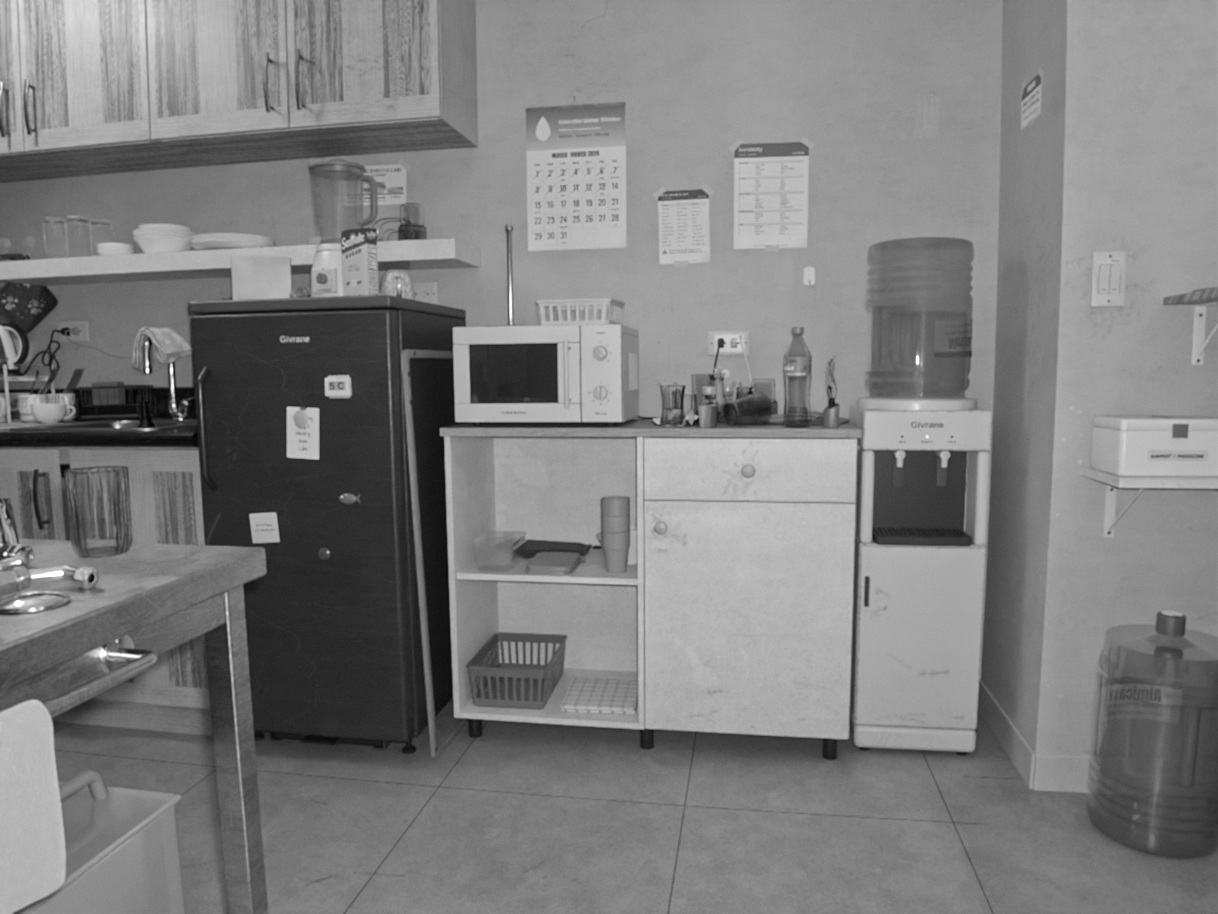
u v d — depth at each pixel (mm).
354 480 2041
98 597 776
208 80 2292
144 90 2327
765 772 2084
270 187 2634
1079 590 1899
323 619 2097
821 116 2344
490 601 2532
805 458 2038
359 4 2199
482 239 2541
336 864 1698
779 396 2451
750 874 1657
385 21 2193
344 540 2063
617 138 2439
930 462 2176
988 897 1561
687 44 2380
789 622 2090
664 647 2149
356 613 2080
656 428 2080
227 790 988
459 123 2345
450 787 2023
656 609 2142
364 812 1905
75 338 2801
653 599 2140
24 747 610
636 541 2312
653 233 2457
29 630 673
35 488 2152
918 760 2131
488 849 1755
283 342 2031
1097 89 1775
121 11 2312
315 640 2108
